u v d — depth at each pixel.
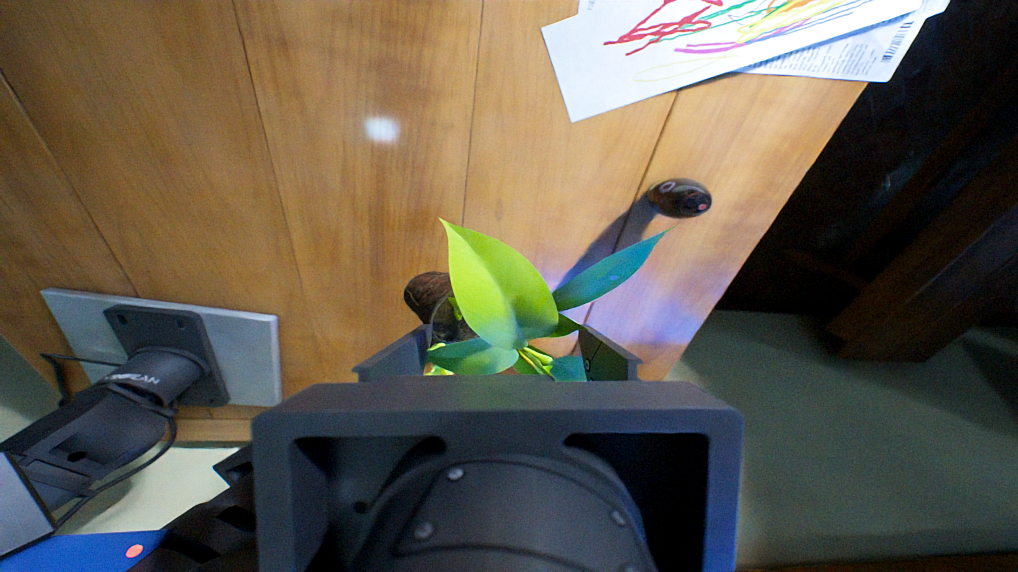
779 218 1.150
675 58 0.253
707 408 0.073
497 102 0.263
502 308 0.135
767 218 0.345
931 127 1.001
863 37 0.255
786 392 0.859
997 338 1.348
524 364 0.196
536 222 0.328
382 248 0.332
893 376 0.991
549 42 0.242
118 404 0.288
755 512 0.553
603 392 0.081
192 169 0.275
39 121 0.248
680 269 0.376
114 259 0.318
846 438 0.734
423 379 0.099
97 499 0.458
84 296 0.328
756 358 0.993
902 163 1.063
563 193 0.312
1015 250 0.763
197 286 0.342
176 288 0.342
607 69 0.254
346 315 0.380
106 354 0.374
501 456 0.070
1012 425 0.844
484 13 0.230
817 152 0.307
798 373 0.946
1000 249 0.758
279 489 0.071
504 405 0.073
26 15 0.213
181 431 0.485
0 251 0.304
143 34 0.223
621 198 0.319
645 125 0.282
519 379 0.099
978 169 1.096
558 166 0.297
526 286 0.131
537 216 0.324
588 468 0.073
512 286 0.131
